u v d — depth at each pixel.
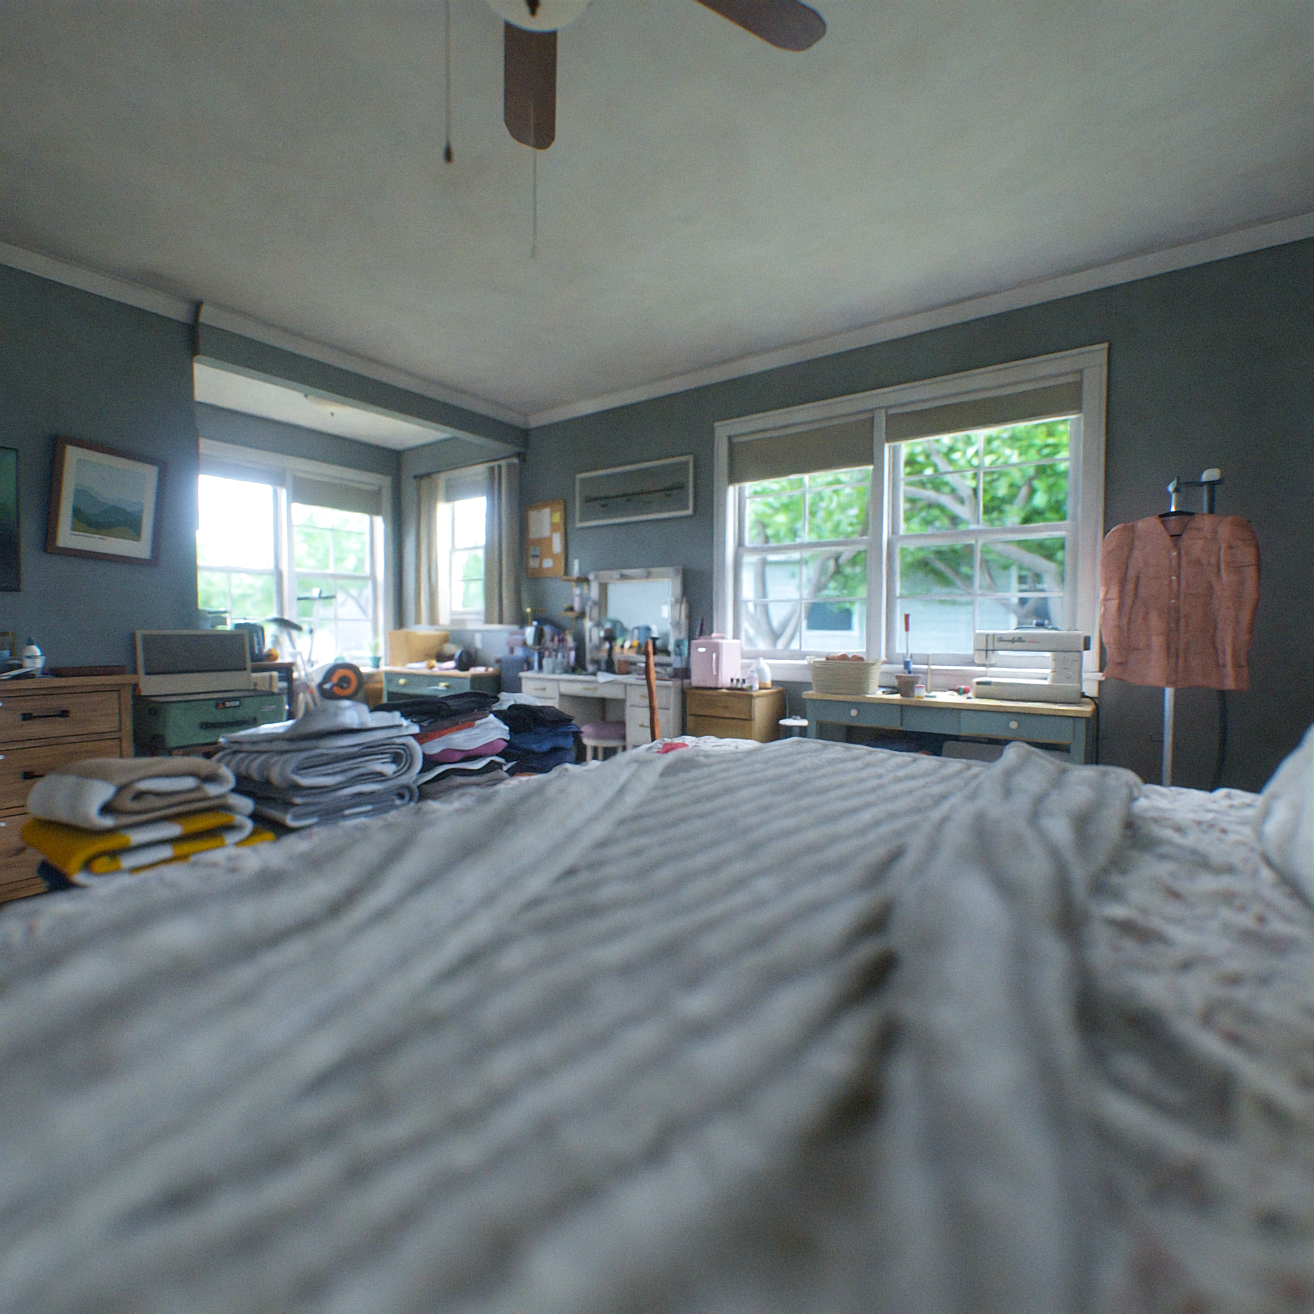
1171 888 0.898
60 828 1.218
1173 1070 0.533
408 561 5.821
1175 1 1.643
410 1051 0.493
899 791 1.315
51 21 1.707
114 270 2.904
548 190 2.366
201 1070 0.427
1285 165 2.222
